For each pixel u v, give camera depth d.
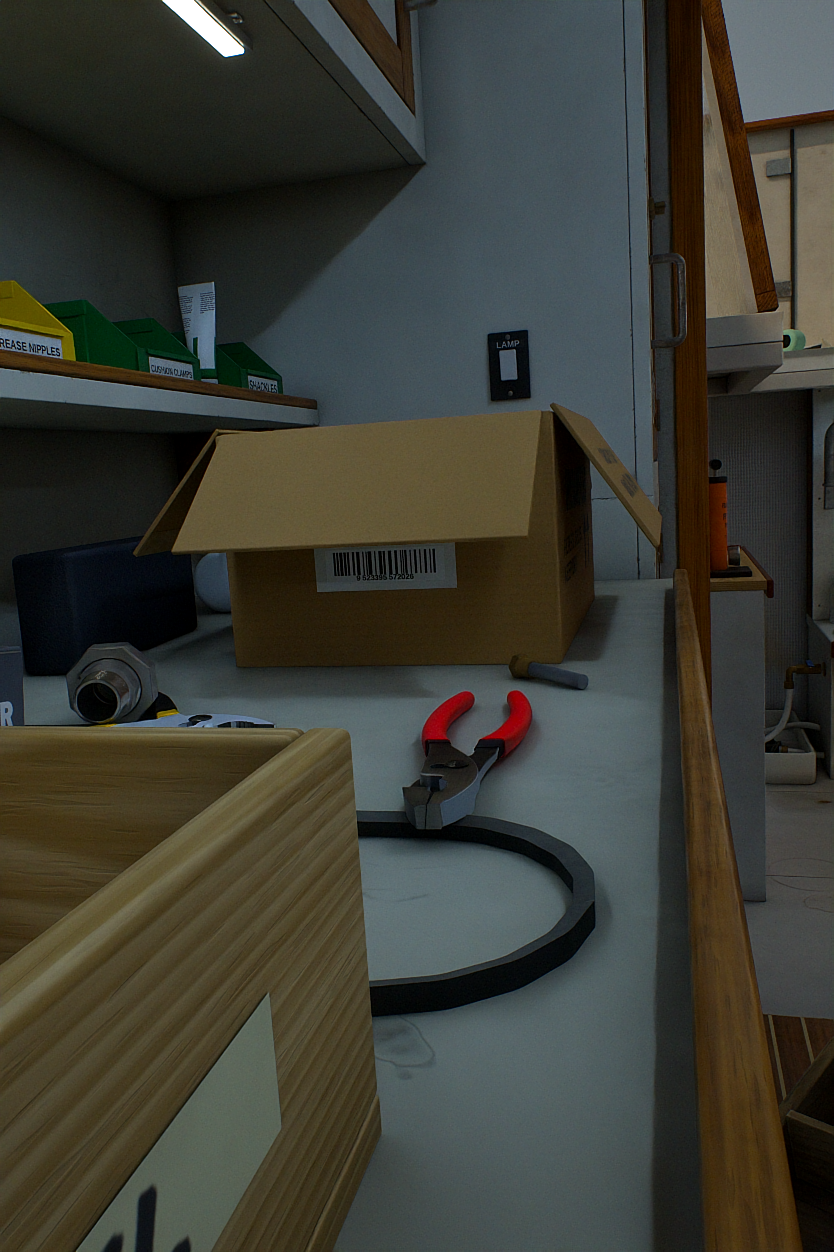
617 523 1.062
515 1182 0.180
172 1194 0.114
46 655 0.713
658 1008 0.234
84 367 0.674
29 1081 0.090
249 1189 0.135
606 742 0.457
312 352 1.117
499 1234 0.168
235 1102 0.130
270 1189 0.142
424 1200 0.177
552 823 0.359
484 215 1.044
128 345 0.777
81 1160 0.097
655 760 0.426
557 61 1.000
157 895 0.114
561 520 0.662
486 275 1.054
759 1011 0.198
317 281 1.102
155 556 0.821
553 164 1.018
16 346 0.631
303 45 0.746
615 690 0.559
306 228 1.095
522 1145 0.190
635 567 1.065
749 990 0.204
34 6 0.659
